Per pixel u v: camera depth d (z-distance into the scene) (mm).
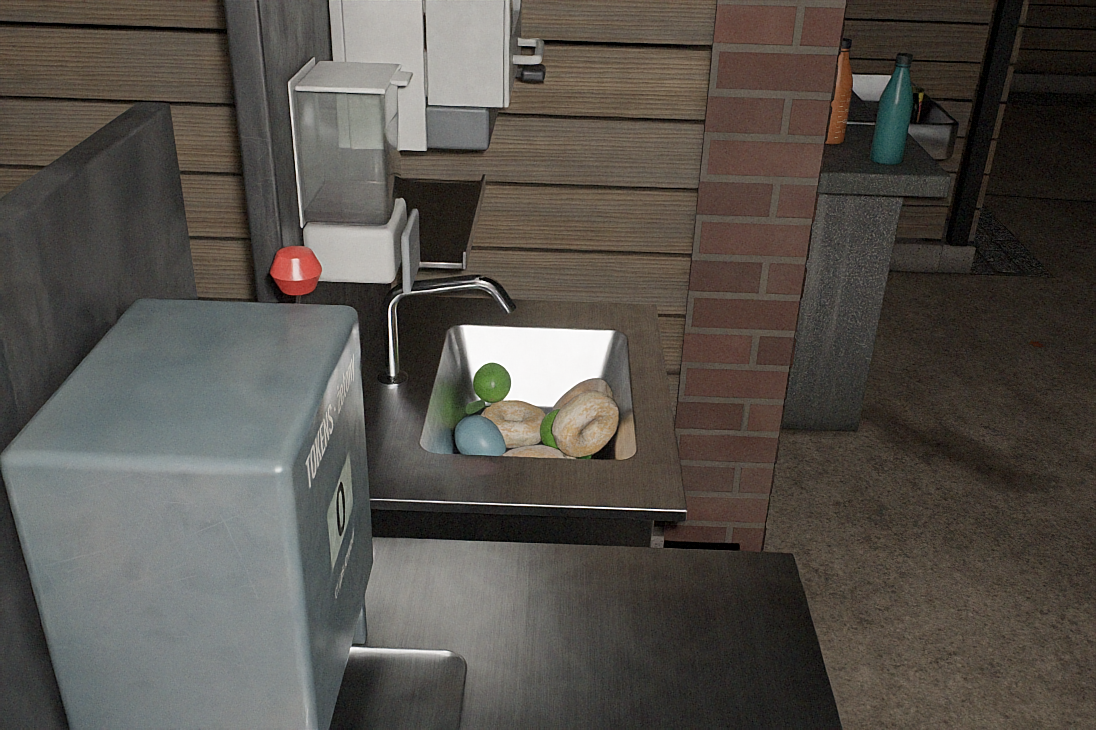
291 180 993
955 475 2747
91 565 578
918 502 2636
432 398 1326
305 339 668
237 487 550
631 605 903
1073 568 2424
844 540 2492
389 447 1218
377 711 788
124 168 700
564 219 1969
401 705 794
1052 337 3479
